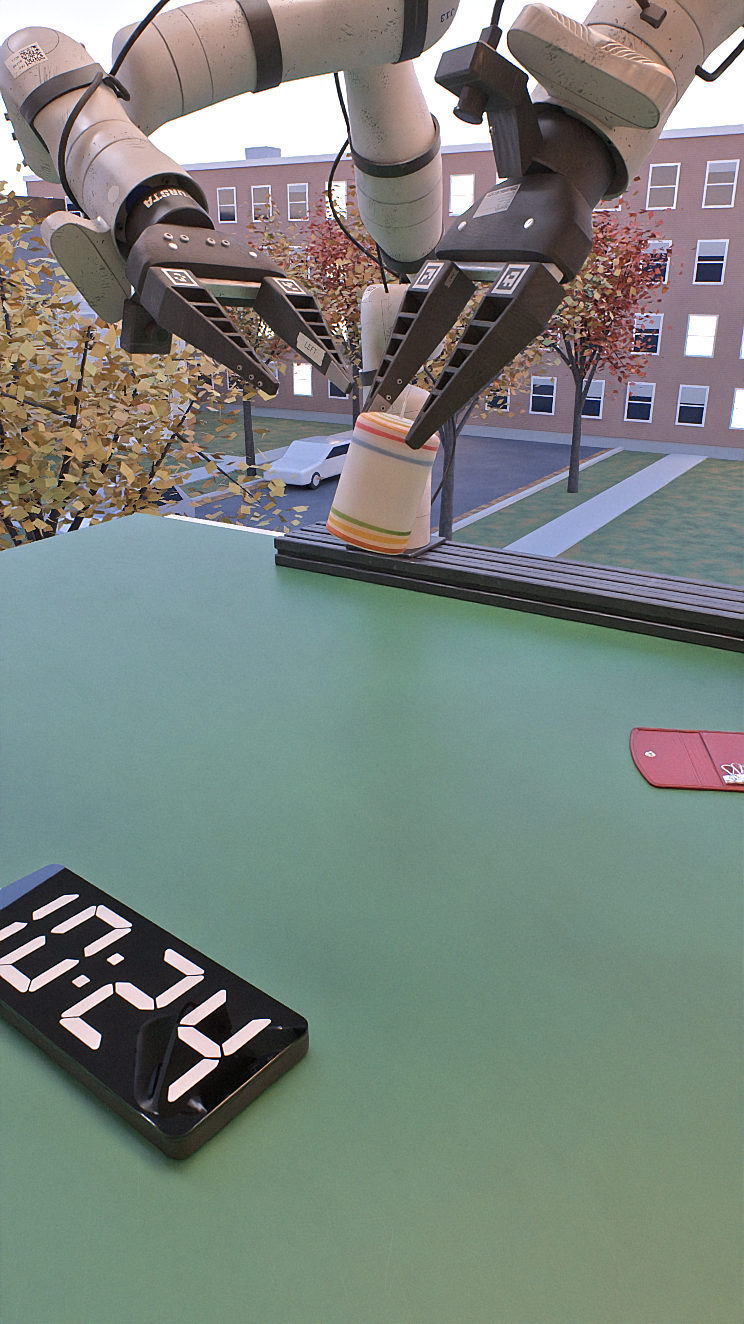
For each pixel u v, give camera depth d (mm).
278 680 980
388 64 893
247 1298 390
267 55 753
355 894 644
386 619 1152
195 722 889
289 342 640
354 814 738
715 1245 412
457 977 568
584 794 767
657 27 502
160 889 649
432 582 1235
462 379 510
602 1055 512
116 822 728
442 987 560
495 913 625
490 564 1228
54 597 1230
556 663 1023
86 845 698
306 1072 501
